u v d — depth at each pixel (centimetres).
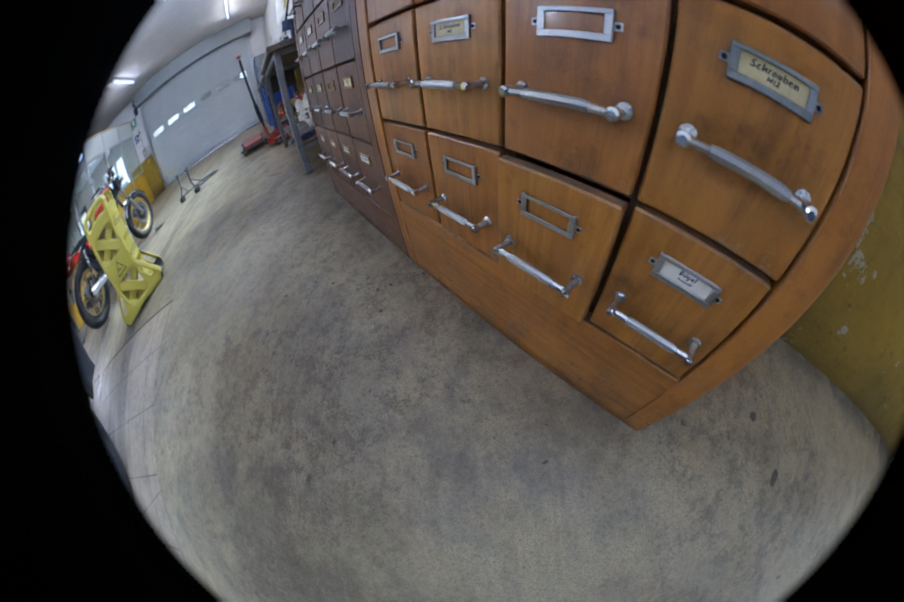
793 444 30.1
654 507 32.1
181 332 51.1
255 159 186.9
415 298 69.0
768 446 33.2
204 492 18.7
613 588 20.7
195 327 54.3
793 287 13.8
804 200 10.1
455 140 35.5
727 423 41.2
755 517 21.3
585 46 17.0
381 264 77.9
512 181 30.9
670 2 10.2
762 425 37.8
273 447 36.9
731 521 23.7
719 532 23.0
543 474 39.9
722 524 24.2
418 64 31.3
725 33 9.0
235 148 277.6
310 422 43.4
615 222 24.3
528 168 28.3
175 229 109.5
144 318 48.5
